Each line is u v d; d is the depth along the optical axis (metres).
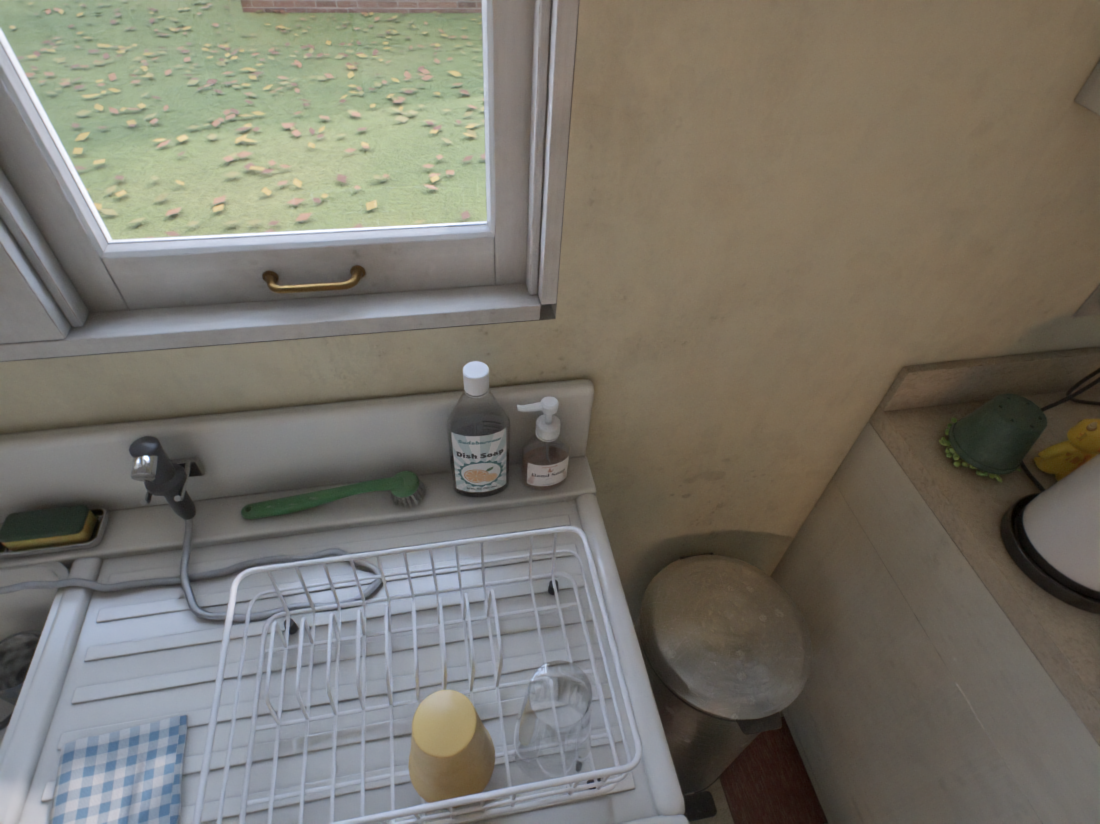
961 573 0.940
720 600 1.162
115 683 0.740
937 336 0.977
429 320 0.779
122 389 0.773
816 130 0.686
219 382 0.791
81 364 0.736
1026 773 0.869
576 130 0.638
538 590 0.842
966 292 0.916
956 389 1.059
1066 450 0.949
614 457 1.057
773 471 1.179
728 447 1.095
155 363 0.753
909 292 0.895
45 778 0.677
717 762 1.267
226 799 0.668
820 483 1.242
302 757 0.700
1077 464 0.950
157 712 0.724
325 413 0.829
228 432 0.815
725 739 1.147
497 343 0.826
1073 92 0.710
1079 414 1.086
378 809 0.670
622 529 1.235
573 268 0.761
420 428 0.875
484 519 0.916
